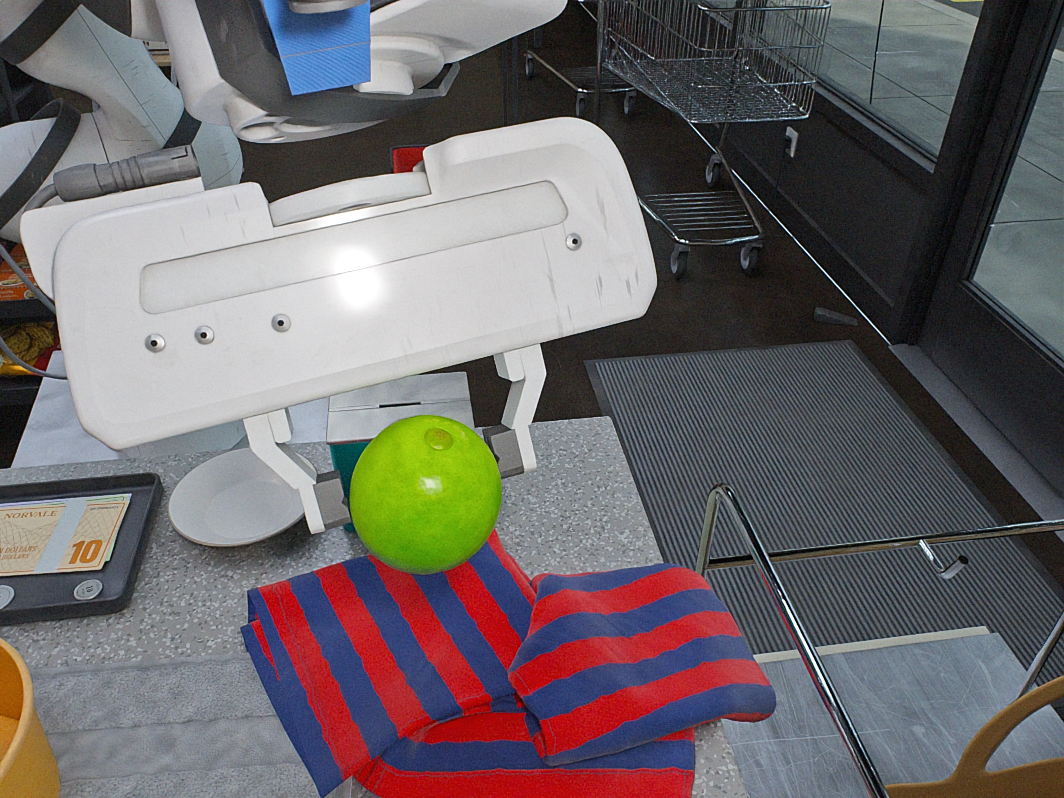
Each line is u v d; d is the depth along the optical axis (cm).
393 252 28.6
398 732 46.9
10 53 71.4
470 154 27.6
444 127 394.7
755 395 223.3
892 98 437.5
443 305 28.9
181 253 26.7
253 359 27.5
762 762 85.7
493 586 54.7
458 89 443.2
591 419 74.4
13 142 77.0
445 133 388.0
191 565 60.3
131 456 99.5
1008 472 199.5
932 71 479.3
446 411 60.3
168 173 27.6
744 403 220.4
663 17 434.8
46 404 108.3
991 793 58.6
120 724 49.7
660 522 184.8
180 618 56.5
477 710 49.1
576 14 587.3
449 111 413.7
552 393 224.3
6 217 77.6
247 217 27.1
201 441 98.4
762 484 195.0
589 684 48.6
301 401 28.2
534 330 29.7
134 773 47.2
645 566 58.9
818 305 263.2
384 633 53.1
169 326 26.8
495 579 55.0
